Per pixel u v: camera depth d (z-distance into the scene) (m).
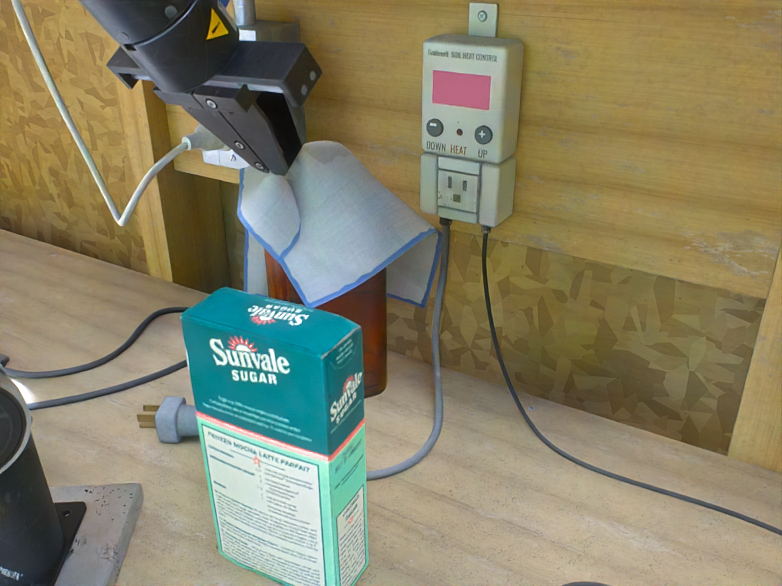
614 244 0.560
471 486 0.525
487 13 0.536
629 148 0.526
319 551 0.416
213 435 0.416
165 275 0.817
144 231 0.805
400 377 0.648
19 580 0.418
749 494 0.518
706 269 0.532
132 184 0.923
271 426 0.390
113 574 0.445
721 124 0.489
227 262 0.885
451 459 0.551
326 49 0.622
